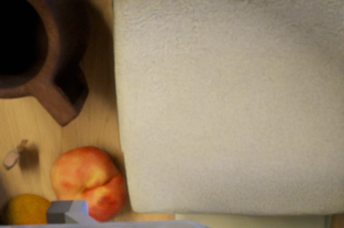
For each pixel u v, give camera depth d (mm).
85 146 770
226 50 565
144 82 578
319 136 590
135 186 625
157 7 548
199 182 617
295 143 593
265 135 592
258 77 574
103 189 755
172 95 583
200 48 565
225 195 630
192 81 578
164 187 624
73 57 673
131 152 604
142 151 603
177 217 817
